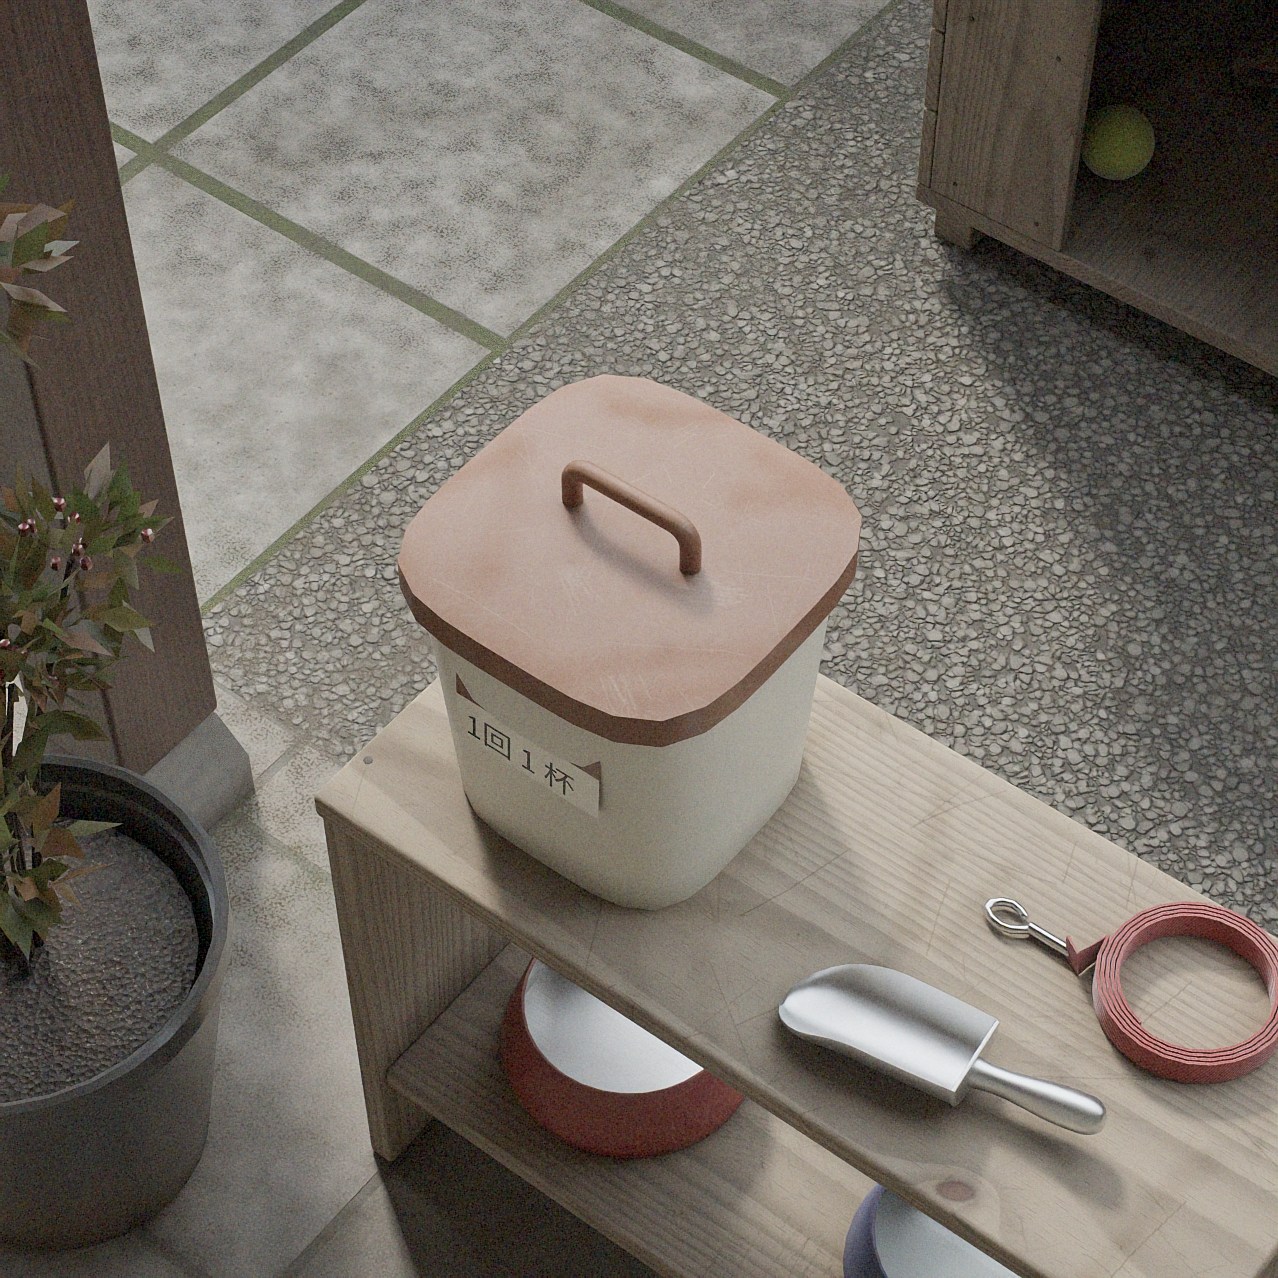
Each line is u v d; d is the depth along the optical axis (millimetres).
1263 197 2565
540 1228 1995
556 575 1540
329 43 2819
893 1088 1581
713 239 2638
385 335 2559
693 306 2581
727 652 1506
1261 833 2207
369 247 2632
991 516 2418
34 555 1623
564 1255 1982
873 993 1610
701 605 1526
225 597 2363
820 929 1648
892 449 2468
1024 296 2588
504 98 2765
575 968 1633
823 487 1582
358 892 1779
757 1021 1608
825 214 2657
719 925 1650
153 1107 1859
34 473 1867
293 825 2215
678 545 1553
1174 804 2225
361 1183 2018
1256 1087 1580
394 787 1714
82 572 1931
